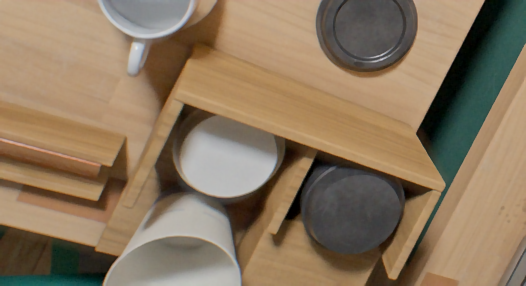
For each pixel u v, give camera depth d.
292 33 0.554
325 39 0.553
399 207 0.494
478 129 0.733
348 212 0.480
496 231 0.682
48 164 0.493
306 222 0.481
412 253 0.747
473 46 0.844
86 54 0.502
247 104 0.446
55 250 1.203
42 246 1.386
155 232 0.448
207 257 0.539
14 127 0.462
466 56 0.850
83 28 0.497
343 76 0.580
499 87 0.731
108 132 0.519
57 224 0.527
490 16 0.836
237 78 0.489
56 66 0.497
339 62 0.568
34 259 1.387
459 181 0.677
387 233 0.496
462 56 0.861
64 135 0.483
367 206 0.484
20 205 0.513
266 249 0.512
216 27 0.531
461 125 0.776
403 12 0.569
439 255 0.664
